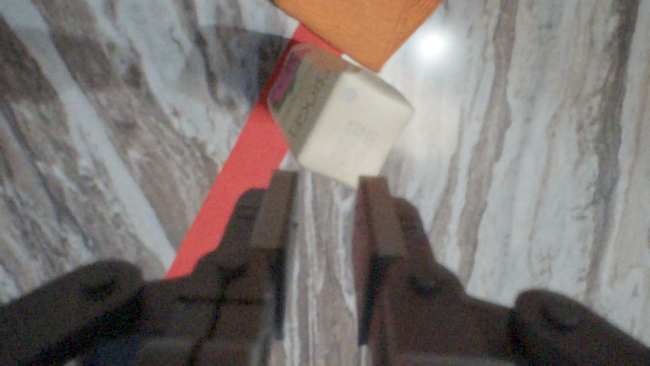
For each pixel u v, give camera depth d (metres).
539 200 0.326
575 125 0.305
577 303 0.064
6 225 0.247
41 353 0.051
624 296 0.395
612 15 0.276
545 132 0.302
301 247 0.297
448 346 0.055
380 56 0.239
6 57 0.213
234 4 0.226
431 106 0.275
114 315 0.058
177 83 0.236
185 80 0.236
